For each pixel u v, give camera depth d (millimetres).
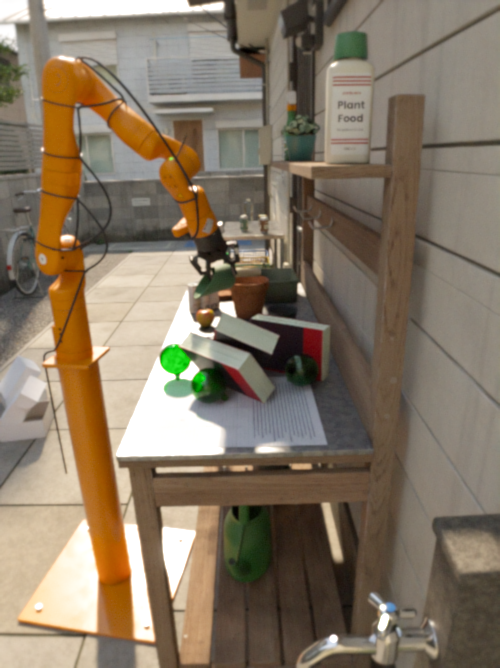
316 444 907
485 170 587
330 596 1278
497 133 553
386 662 538
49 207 1137
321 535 1493
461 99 642
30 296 5150
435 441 784
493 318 582
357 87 752
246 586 1576
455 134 668
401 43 875
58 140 1066
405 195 741
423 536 841
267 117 5161
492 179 571
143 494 932
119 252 7467
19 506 1971
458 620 487
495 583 462
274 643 1153
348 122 771
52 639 1399
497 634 495
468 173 635
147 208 8138
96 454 1402
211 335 1482
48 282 5732
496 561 469
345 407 1039
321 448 896
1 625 1442
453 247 691
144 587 1564
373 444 898
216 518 1579
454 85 662
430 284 786
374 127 1089
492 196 573
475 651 504
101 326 4130
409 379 905
